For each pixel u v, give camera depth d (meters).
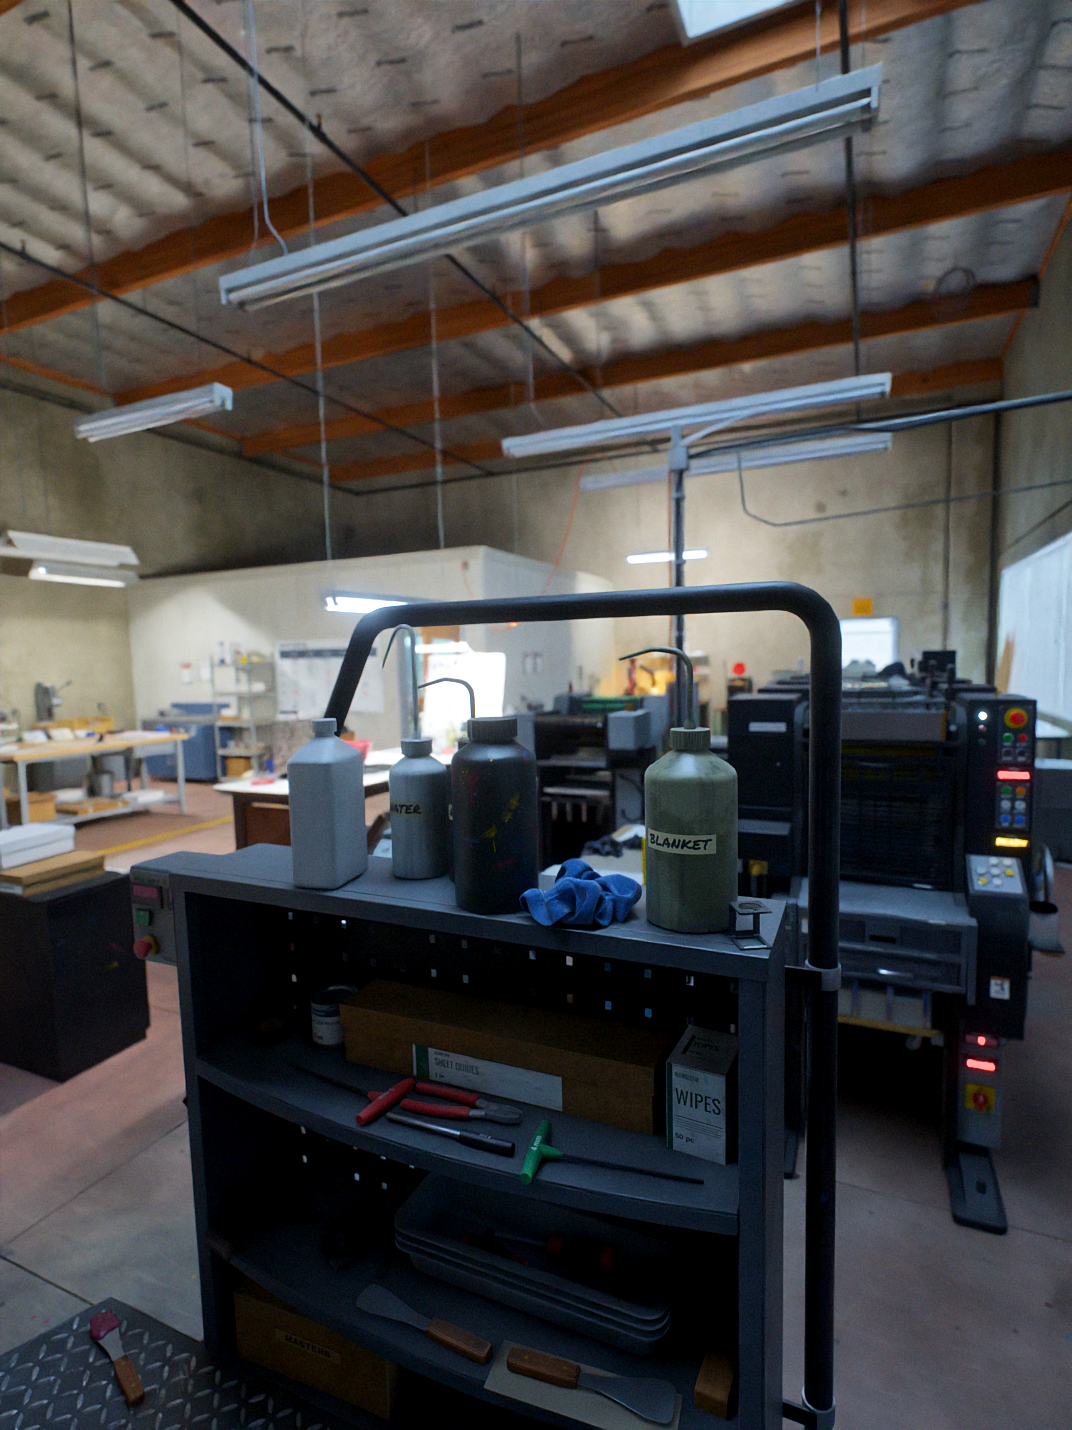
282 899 1.039
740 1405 0.822
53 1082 2.913
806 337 9.169
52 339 9.043
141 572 11.441
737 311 8.726
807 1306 0.982
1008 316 9.063
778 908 0.907
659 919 0.849
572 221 6.889
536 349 9.685
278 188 6.274
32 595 9.956
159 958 1.274
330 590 4.113
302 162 5.998
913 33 4.818
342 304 8.404
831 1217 0.958
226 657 9.928
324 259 2.716
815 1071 0.943
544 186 2.334
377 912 0.970
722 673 12.438
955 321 8.501
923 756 2.218
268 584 10.032
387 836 2.473
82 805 7.428
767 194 6.520
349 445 13.798
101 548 7.571
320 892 1.015
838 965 0.935
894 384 10.912
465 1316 1.007
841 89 1.968
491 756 0.896
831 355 10.153
